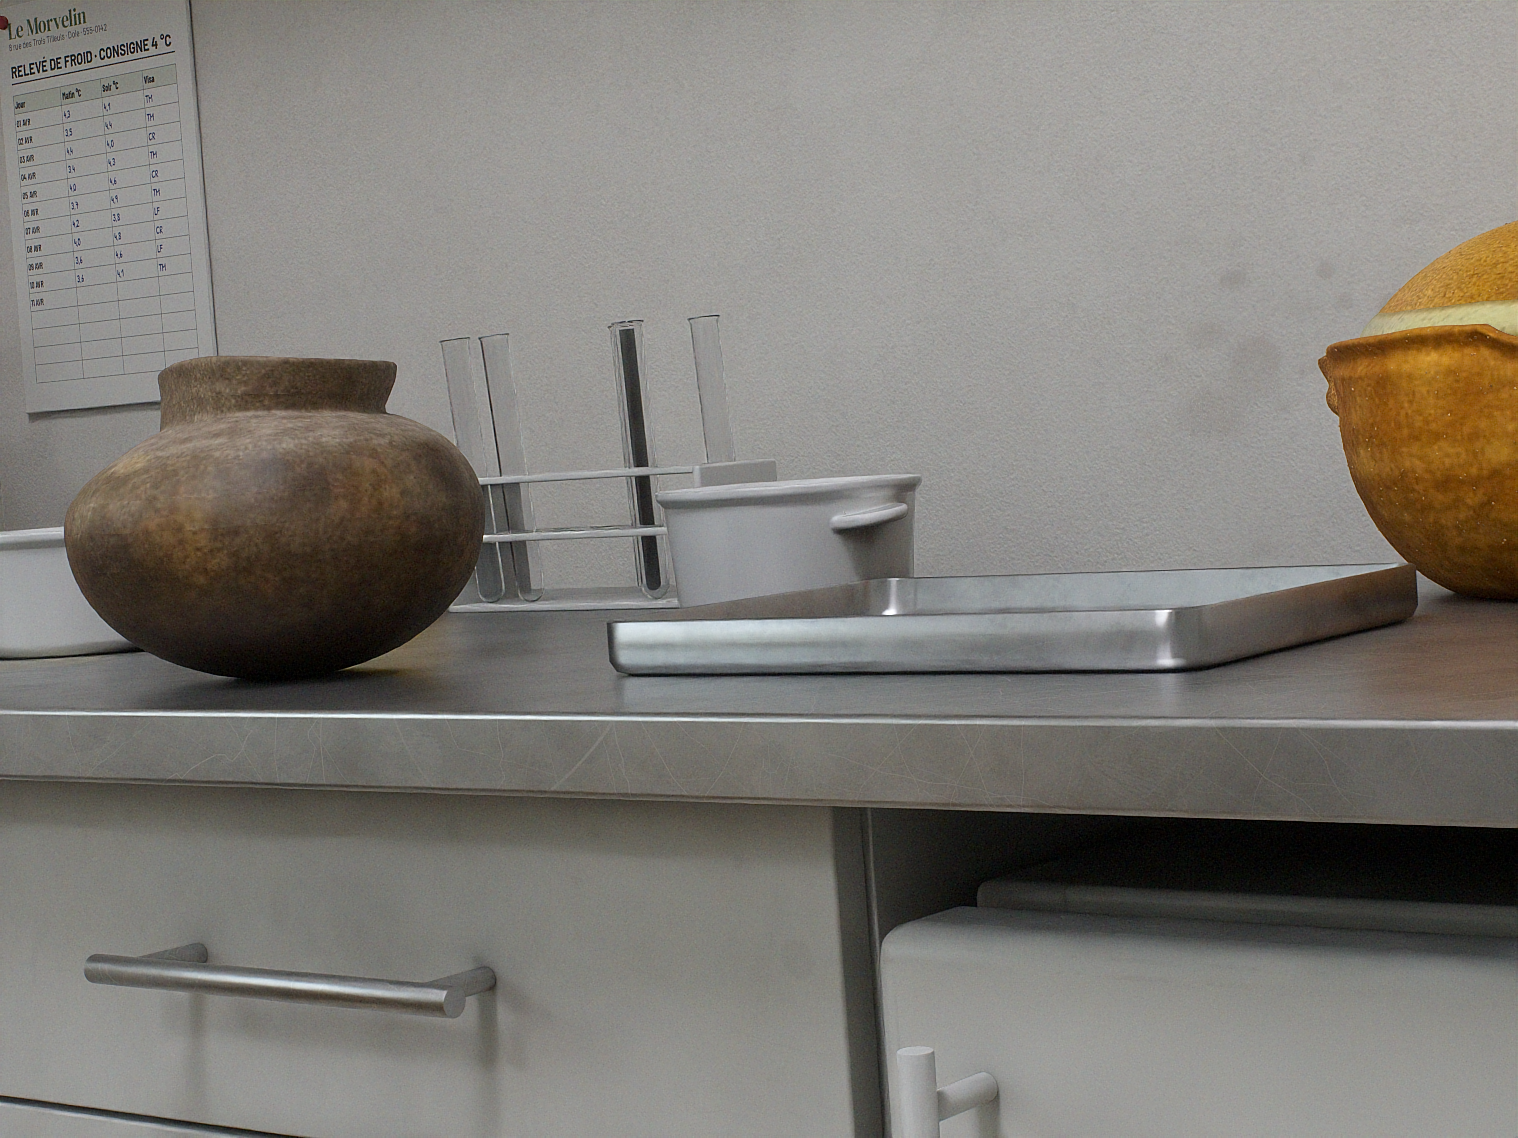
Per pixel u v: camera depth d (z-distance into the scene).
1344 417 1.215
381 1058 1.108
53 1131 1.237
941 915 0.956
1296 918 0.922
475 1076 1.078
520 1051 1.063
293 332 1.942
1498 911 0.881
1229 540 1.519
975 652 1.010
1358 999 0.840
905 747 0.895
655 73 1.732
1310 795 0.810
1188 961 0.876
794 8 1.665
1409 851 0.996
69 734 1.145
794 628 1.055
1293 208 1.481
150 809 1.180
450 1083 1.086
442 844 1.078
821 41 1.655
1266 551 1.507
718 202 1.710
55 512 2.112
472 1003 1.076
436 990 1.028
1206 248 1.514
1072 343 1.569
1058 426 1.578
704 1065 1.008
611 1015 1.033
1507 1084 0.813
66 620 1.449
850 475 1.667
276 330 1.952
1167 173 1.524
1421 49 1.431
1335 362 1.225
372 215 1.888
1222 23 1.497
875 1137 0.981
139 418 2.046
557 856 1.043
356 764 1.046
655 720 0.957
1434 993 0.825
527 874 1.053
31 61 2.078
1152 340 1.538
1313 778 0.809
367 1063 1.113
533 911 1.053
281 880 1.135
